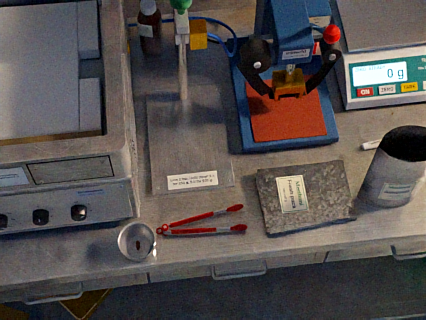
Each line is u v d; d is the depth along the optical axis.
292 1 1.408
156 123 1.559
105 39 1.306
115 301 2.080
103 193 1.302
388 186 1.380
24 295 1.485
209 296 2.087
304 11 1.395
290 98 1.564
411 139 1.330
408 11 1.595
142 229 1.420
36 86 1.337
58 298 1.481
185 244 1.416
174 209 1.457
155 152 1.520
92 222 1.409
